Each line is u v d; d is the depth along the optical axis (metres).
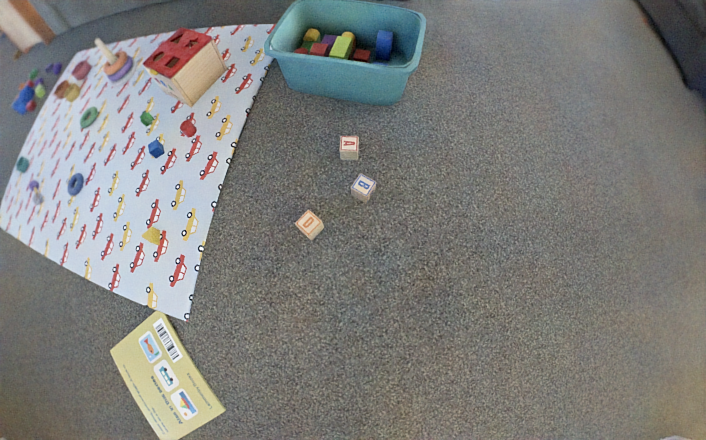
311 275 0.570
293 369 0.513
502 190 0.630
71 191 0.589
